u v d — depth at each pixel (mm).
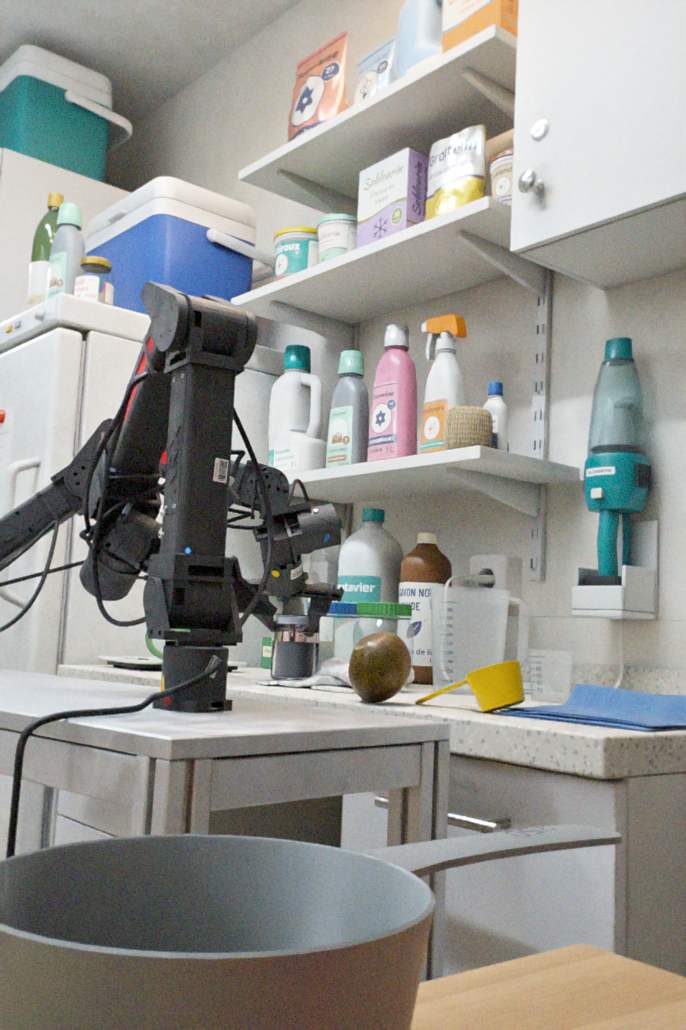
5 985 164
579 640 1607
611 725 982
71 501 1400
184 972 155
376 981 170
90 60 2730
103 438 1033
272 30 2516
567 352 1689
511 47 1575
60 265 2021
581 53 1437
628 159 1353
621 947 896
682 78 1303
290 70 2434
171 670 920
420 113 1782
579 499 1637
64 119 2595
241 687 1346
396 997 176
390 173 1828
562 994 322
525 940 964
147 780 716
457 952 1026
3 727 858
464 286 1858
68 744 792
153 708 931
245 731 766
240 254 2212
